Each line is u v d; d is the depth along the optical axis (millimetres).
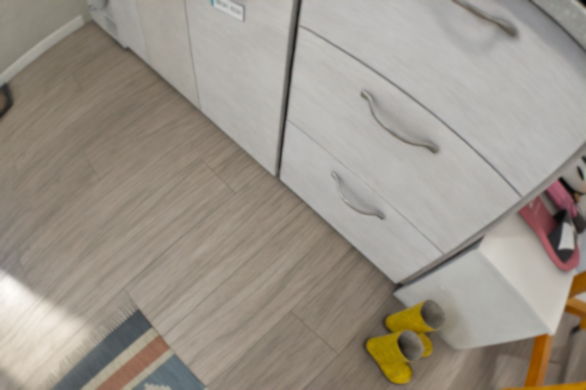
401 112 459
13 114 1132
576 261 494
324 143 666
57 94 1200
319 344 846
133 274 883
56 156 1042
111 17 1203
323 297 911
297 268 945
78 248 893
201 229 973
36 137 1077
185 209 998
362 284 938
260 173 1081
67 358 716
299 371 805
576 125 237
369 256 842
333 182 740
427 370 817
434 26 318
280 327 861
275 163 899
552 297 480
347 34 429
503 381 786
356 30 412
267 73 643
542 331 477
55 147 1061
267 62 617
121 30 1152
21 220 900
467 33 290
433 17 310
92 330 780
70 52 1356
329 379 798
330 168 711
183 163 1074
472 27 279
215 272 917
